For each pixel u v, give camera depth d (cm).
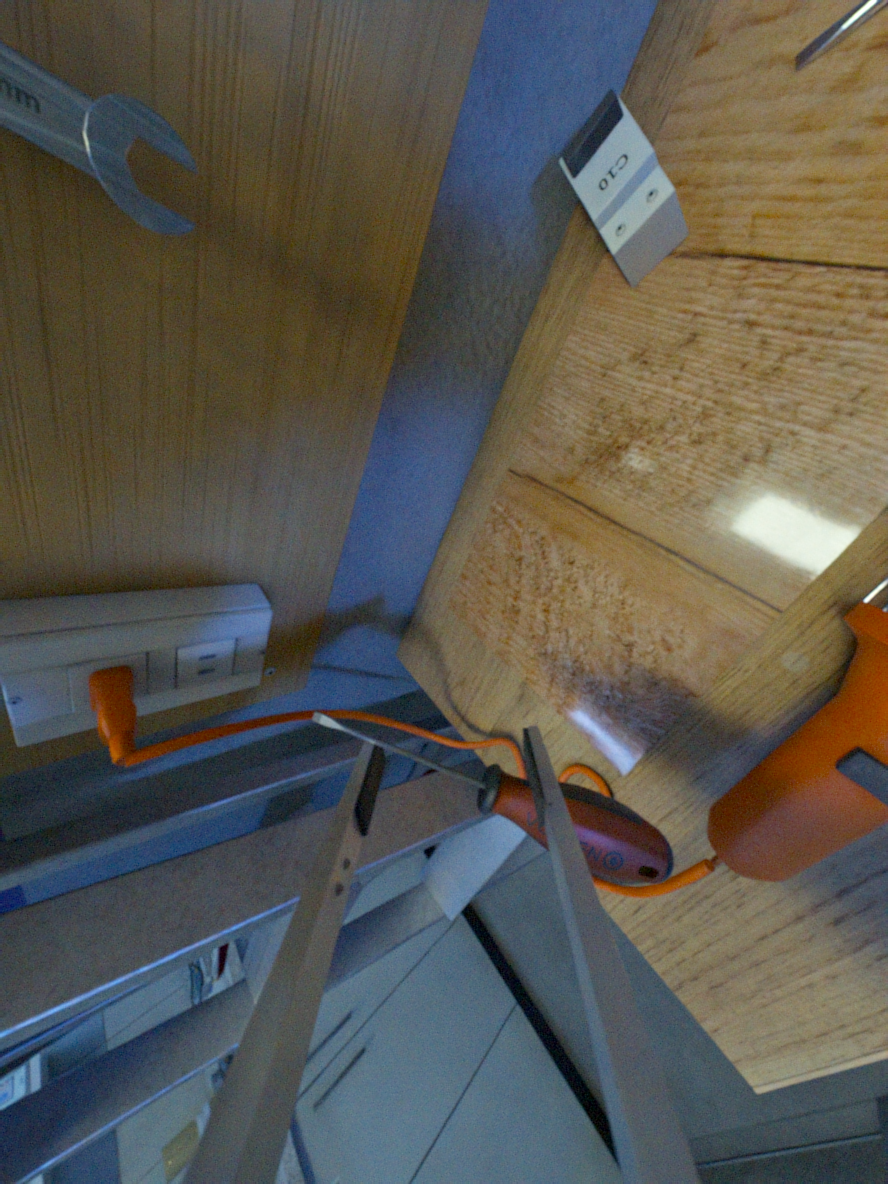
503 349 29.5
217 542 22.3
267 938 37.5
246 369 18.3
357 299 19.7
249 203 15.2
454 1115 112.7
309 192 16.1
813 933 20.6
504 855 49.3
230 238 15.4
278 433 21.0
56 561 17.8
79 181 12.4
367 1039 118.7
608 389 25.5
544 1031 141.5
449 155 19.8
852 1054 20.0
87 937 20.0
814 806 15.6
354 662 41.1
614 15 20.9
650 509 24.4
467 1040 127.0
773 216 19.2
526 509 30.8
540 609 30.7
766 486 20.3
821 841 15.7
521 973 150.8
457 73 17.0
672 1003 110.6
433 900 59.9
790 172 18.6
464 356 27.5
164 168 13.3
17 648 16.0
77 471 16.5
